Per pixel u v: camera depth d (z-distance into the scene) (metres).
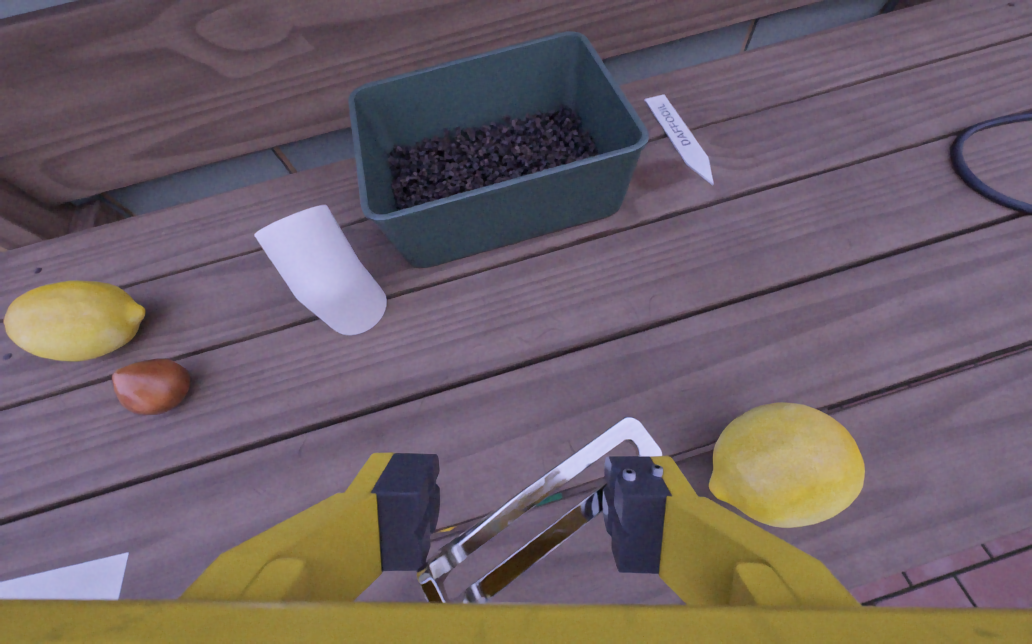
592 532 0.234
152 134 0.375
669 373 0.272
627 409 0.264
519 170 0.339
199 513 0.258
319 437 0.274
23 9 0.312
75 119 0.348
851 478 0.186
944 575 0.889
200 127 0.381
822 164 0.343
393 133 0.364
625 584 0.221
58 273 0.365
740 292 0.295
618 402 0.267
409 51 0.375
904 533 0.220
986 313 0.272
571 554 0.230
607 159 0.268
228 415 0.287
